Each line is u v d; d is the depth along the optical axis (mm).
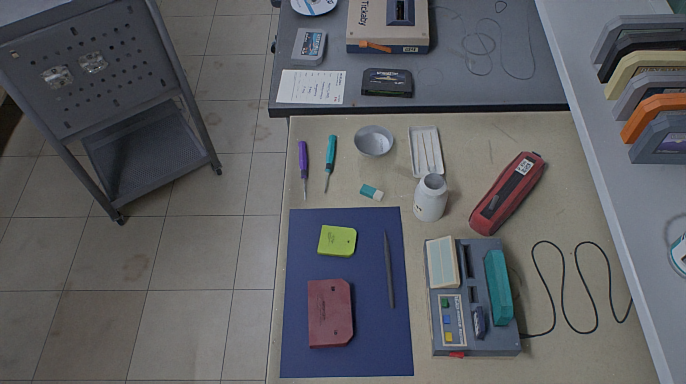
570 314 819
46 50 1235
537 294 839
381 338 804
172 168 1846
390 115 1073
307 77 1145
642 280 531
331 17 1263
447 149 1017
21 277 1771
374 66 1159
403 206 944
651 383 755
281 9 1288
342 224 924
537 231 906
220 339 1624
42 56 1240
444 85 1118
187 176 1995
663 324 504
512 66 1144
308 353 795
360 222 926
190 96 1592
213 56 2386
